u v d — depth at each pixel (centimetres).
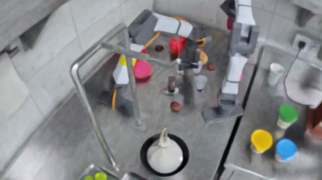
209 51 133.5
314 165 82.2
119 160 86.7
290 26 100.1
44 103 79.8
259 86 114.3
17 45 59.2
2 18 35.0
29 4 37.7
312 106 104.6
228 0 92.7
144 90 112.5
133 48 85.4
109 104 105.2
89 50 51.7
